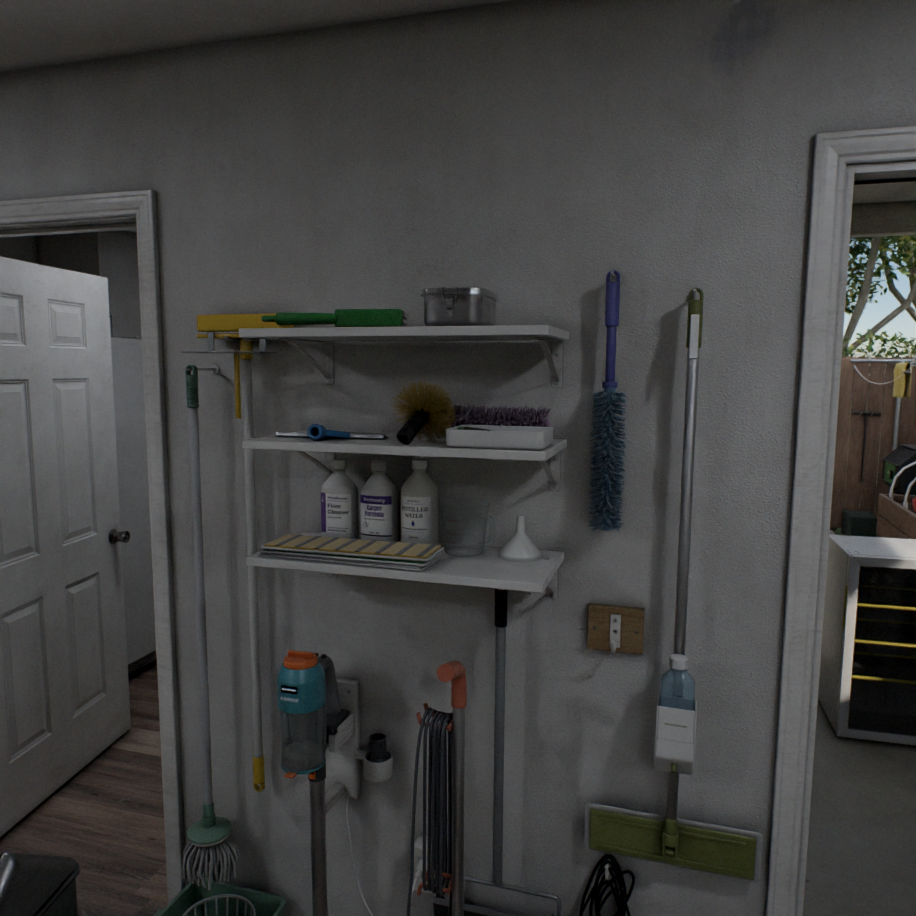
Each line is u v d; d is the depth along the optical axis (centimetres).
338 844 194.7
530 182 160.2
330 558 153.7
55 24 169.0
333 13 163.0
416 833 187.5
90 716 313.6
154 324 190.2
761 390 151.6
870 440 759.1
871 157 140.2
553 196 159.2
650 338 156.8
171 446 195.3
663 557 161.4
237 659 197.1
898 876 247.9
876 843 265.1
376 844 191.3
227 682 198.9
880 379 749.9
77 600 303.4
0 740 262.8
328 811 194.4
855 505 770.3
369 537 169.4
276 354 183.0
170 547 198.8
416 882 183.4
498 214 163.1
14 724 269.8
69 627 299.8
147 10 162.1
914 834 270.3
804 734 156.1
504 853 180.9
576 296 160.2
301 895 200.1
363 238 172.9
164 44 179.2
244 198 180.6
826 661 363.4
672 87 149.8
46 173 196.6
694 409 148.7
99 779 303.4
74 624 301.9
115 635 330.1
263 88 175.7
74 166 193.8
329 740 177.3
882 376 749.0
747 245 149.2
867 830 272.5
